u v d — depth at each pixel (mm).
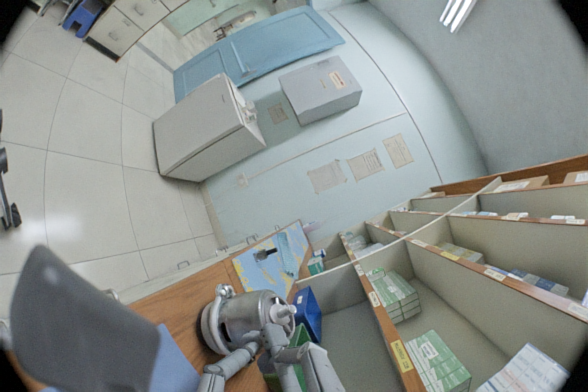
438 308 426
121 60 983
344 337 535
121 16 553
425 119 1535
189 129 1261
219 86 1239
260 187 1772
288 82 1497
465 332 268
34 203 274
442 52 1228
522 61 398
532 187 300
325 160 1686
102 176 768
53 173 411
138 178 1087
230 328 197
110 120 883
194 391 138
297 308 567
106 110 844
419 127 1533
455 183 1076
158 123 1332
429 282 543
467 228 534
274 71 1812
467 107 1329
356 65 1670
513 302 139
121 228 823
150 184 1198
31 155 257
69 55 385
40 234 284
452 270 369
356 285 731
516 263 274
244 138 1414
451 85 1398
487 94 972
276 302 249
